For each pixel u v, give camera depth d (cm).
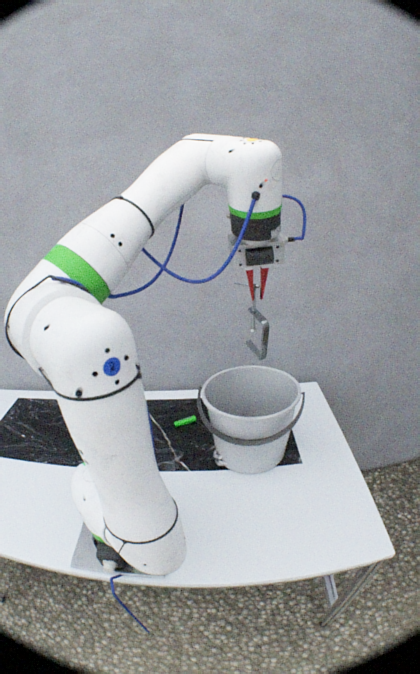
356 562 57.9
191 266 126.4
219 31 89.4
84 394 31.5
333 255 124.5
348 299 131.3
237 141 52.1
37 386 147.1
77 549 64.5
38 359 34.9
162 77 97.8
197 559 64.9
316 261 125.5
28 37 83.7
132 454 36.5
